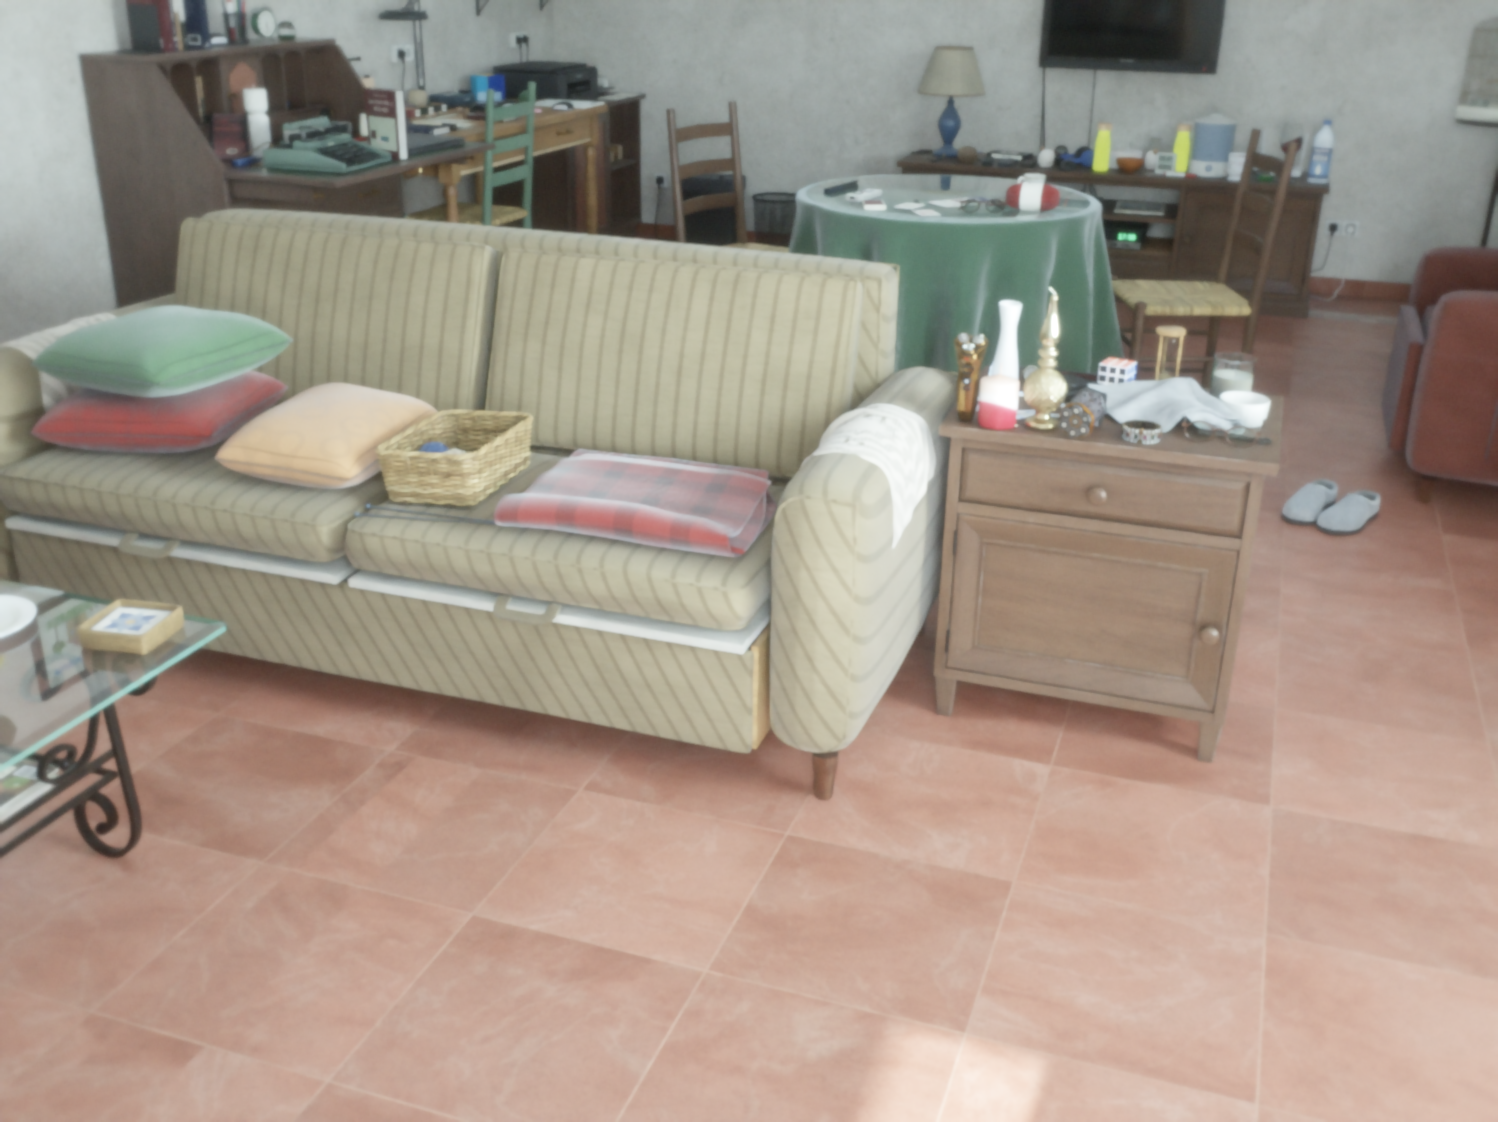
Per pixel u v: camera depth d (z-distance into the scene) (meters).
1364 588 3.618
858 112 7.107
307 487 2.901
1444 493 4.258
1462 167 6.328
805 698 2.550
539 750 2.841
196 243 3.390
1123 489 2.686
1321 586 3.625
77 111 4.604
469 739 2.876
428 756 2.814
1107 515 2.717
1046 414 2.712
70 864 2.473
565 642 2.696
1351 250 6.595
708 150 7.428
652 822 2.616
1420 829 2.631
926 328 4.271
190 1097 1.984
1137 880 2.475
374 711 2.974
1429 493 4.161
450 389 3.207
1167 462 2.620
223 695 3.027
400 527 2.733
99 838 2.509
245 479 2.928
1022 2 6.680
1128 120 6.711
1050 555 2.795
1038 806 2.683
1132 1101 2.003
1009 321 2.930
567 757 2.819
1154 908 2.404
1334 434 4.759
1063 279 4.304
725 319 2.998
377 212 5.357
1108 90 6.693
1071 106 6.771
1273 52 6.412
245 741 2.856
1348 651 3.293
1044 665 2.875
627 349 3.061
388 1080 2.019
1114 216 6.363
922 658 3.230
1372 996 2.210
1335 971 2.263
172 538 2.969
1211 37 6.349
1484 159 6.289
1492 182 6.311
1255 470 2.573
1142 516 2.693
